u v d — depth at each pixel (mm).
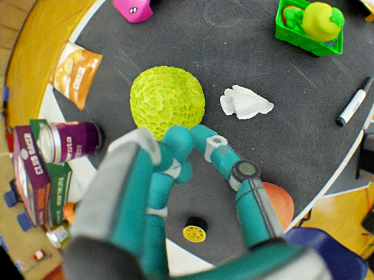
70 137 147
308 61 218
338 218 946
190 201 227
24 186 116
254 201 67
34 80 1061
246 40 221
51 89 243
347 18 212
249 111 215
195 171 226
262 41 220
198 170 226
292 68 219
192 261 233
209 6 222
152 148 58
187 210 227
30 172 123
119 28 228
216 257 227
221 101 222
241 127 223
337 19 109
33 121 188
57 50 1027
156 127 142
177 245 229
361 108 215
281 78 220
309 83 218
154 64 226
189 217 227
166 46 225
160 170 72
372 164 574
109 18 229
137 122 149
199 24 223
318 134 219
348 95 216
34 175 131
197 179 226
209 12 222
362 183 692
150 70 142
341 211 945
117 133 230
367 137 659
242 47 221
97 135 209
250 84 222
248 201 68
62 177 206
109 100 230
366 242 928
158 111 130
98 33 230
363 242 932
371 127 686
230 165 93
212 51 223
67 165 234
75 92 216
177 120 145
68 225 213
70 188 243
